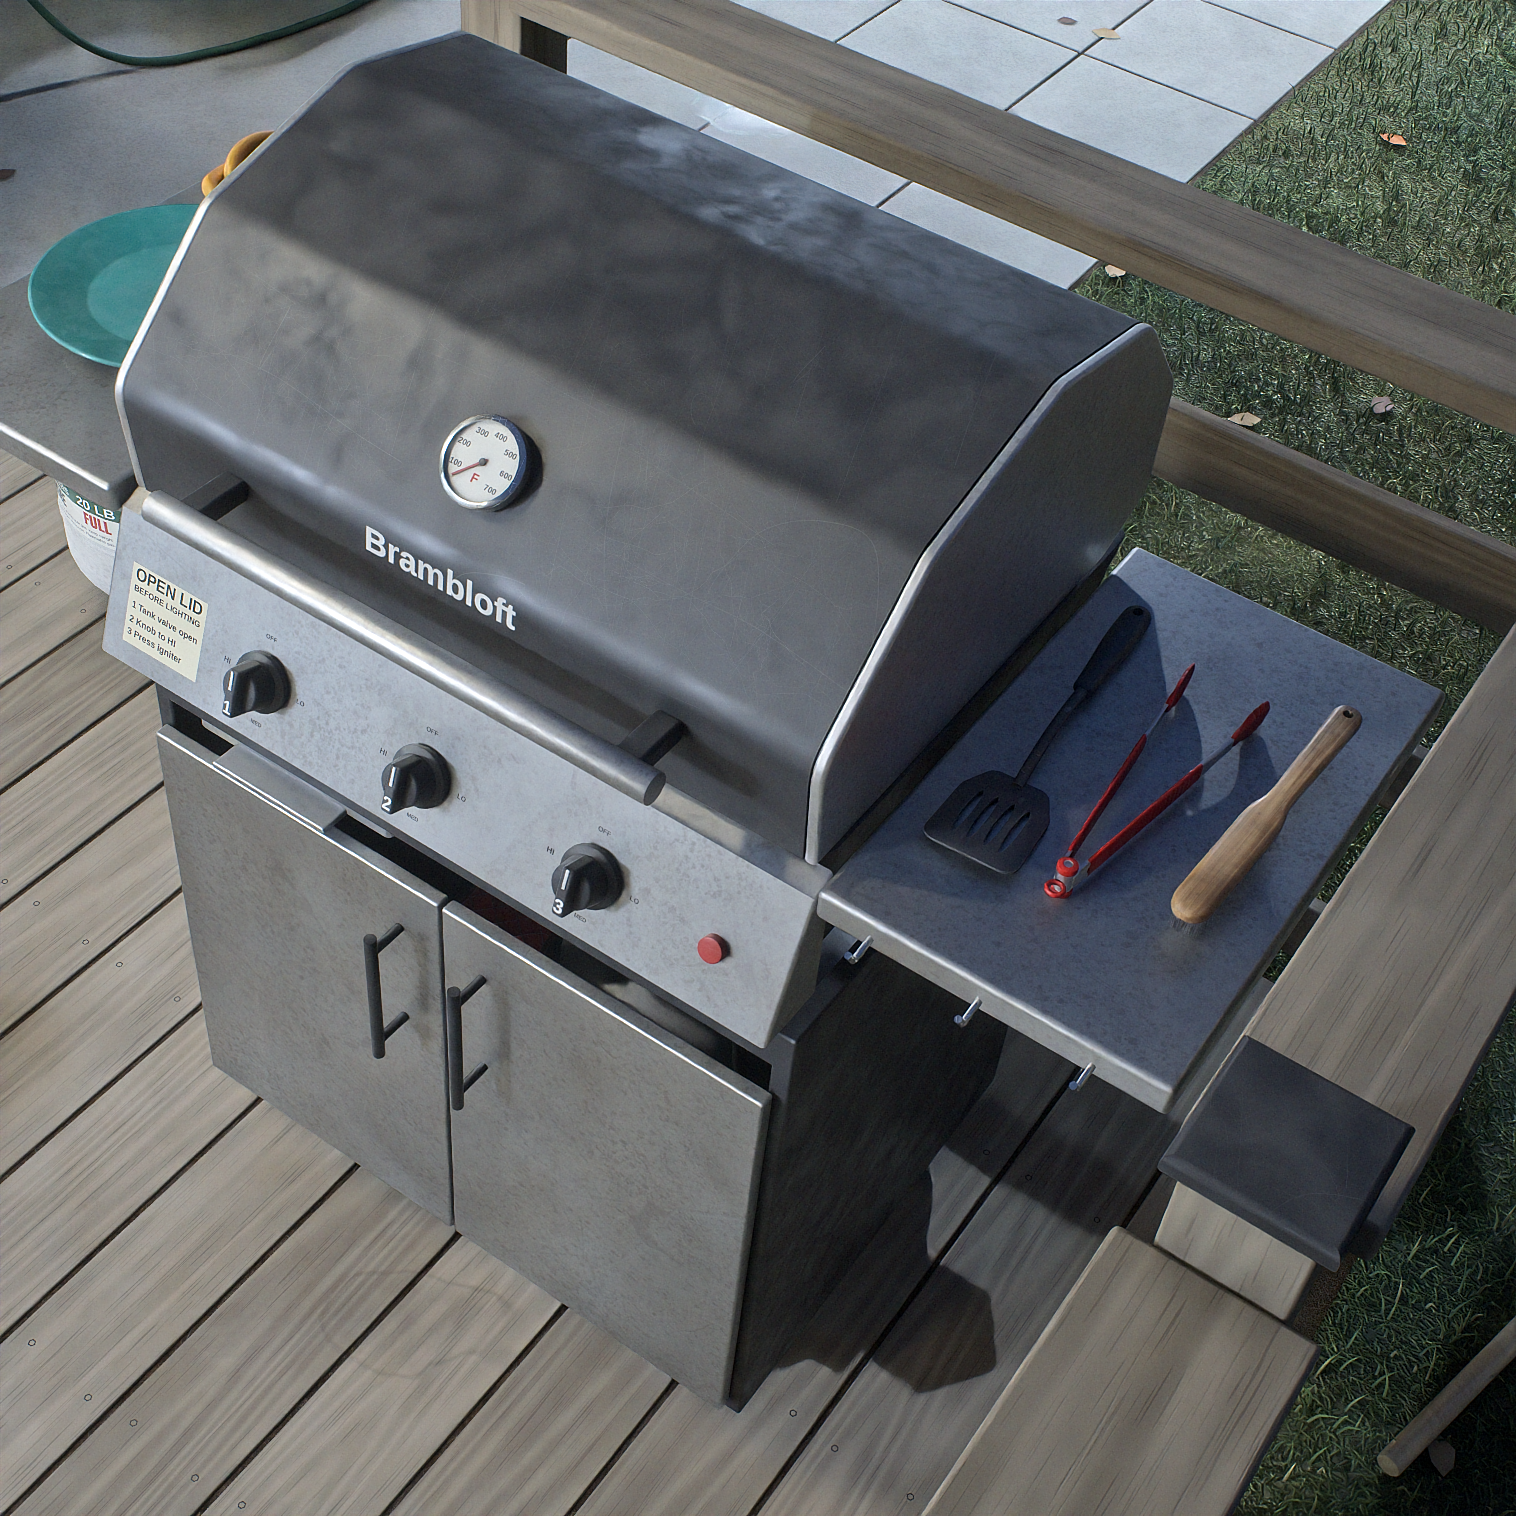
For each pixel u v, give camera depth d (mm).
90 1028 2457
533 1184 2020
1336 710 1631
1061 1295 2320
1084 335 1574
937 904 1512
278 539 1679
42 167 3718
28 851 2634
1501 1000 1401
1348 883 1463
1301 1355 1204
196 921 2116
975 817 1564
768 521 1479
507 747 1635
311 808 1851
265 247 1643
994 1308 2301
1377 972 1408
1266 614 1765
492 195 1645
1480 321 1976
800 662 1460
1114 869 1550
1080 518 1684
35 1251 2252
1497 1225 2436
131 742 2778
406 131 1689
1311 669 1722
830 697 1450
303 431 1614
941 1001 2005
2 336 1885
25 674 2848
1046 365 1523
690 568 1495
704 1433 2172
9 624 2912
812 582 1463
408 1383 2183
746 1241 1855
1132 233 2033
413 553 1578
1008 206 2082
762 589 1475
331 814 1848
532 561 1537
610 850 1614
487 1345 2220
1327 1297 2350
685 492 1502
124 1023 2466
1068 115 4157
